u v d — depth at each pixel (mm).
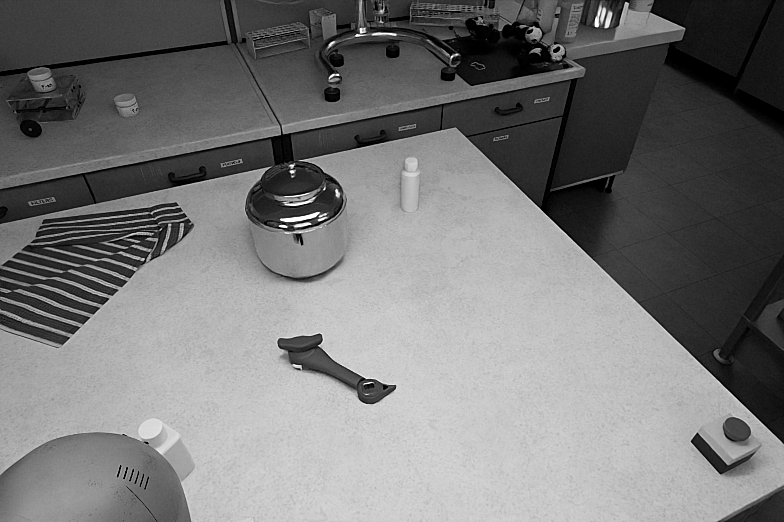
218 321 1180
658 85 4088
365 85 1979
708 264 2628
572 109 2523
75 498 439
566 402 1039
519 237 1399
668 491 914
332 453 958
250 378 1072
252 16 2223
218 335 1151
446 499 900
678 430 998
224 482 917
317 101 1883
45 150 1630
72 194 1655
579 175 2840
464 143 1741
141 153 1628
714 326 2338
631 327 1179
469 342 1144
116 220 1429
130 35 2093
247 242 1373
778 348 1958
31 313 1182
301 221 1130
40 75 1689
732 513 891
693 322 2353
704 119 3703
